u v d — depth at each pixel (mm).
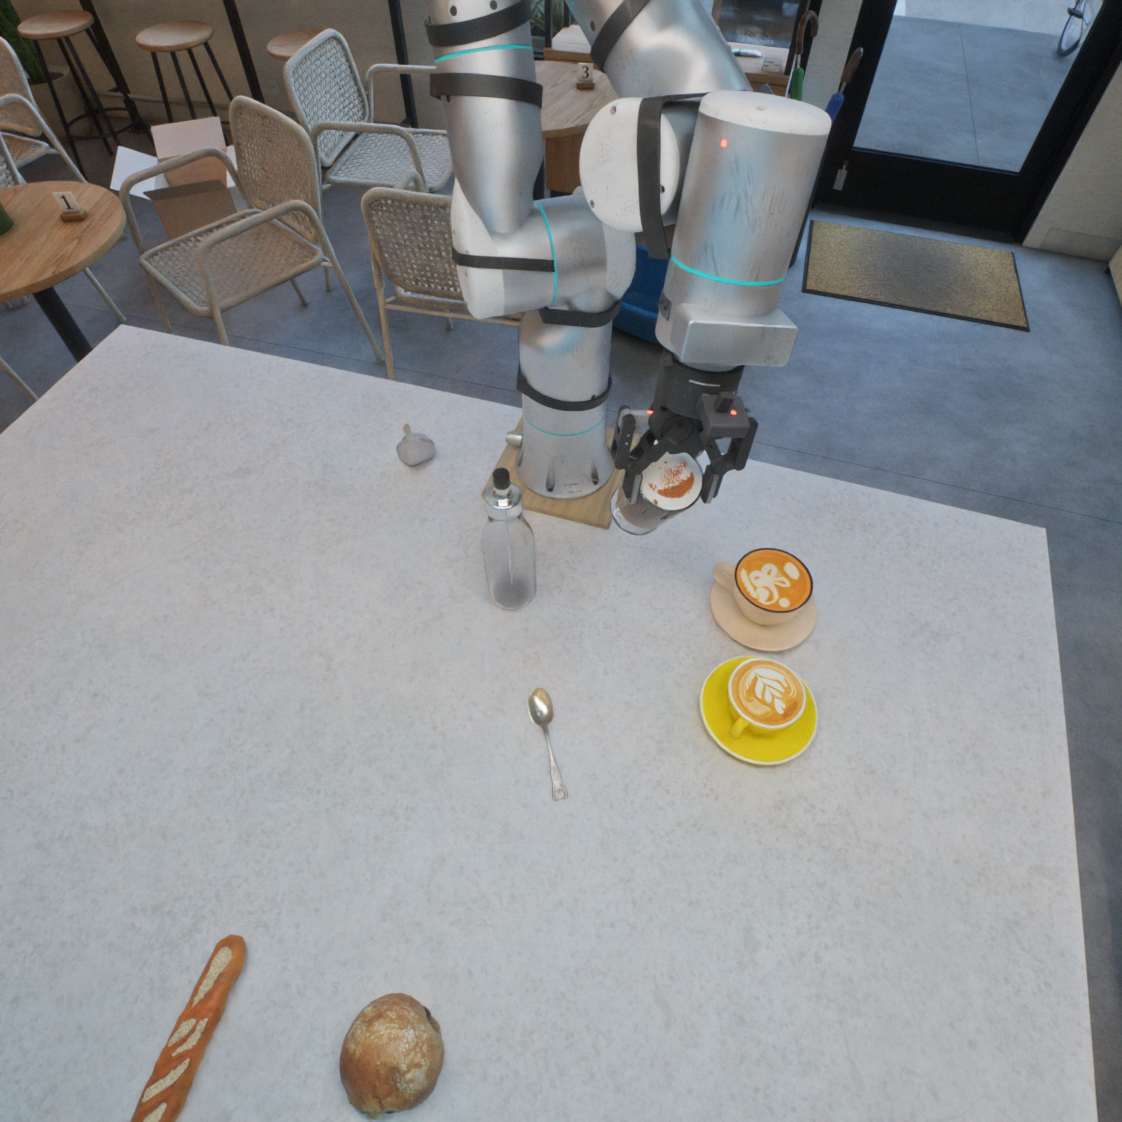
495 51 670
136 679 919
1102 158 2747
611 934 742
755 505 1092
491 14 649
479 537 1056
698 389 618
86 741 868
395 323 2746
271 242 2304
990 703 895
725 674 905
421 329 2721
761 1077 666
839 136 3052
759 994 708
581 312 838
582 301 828
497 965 725
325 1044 683
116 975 716
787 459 2308
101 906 755
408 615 977
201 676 921
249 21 3328
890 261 2997
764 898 762
